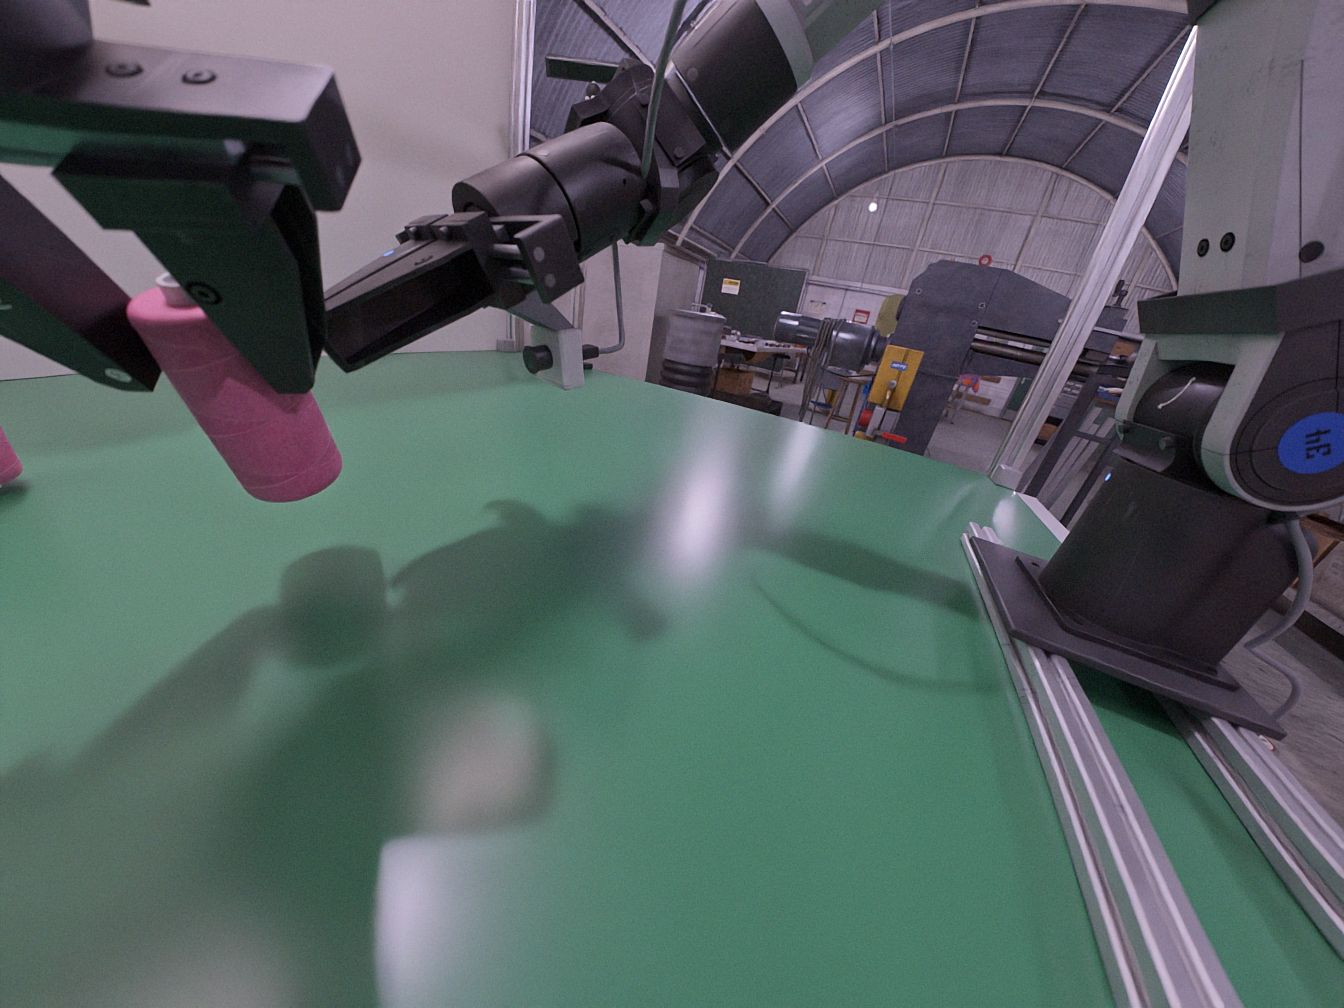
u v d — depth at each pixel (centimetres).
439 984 8.3
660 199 21.8
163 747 11.2
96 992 6.9
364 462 30.9
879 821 13.2
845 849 12.3
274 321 11.5
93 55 6.6
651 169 22.0
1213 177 15.0
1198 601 18.5
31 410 29.9
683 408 66.2
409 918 9.2
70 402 32.5
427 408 45.5
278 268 10.0
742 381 431.1
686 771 13.9
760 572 26.0
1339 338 12.5
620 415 55.7
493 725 14.2
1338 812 95.4
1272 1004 9.4
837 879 11.5
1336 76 11.4
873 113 648.9
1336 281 11.9
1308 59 11.5
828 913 10.7
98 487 22.1
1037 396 53.0
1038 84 547.1
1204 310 16.1
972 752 16.1
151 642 14.2
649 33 372.7
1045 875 12.1
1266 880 12.4
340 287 16.8
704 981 9.1
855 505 39.5
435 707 14.4
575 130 19.9
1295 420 13.8
